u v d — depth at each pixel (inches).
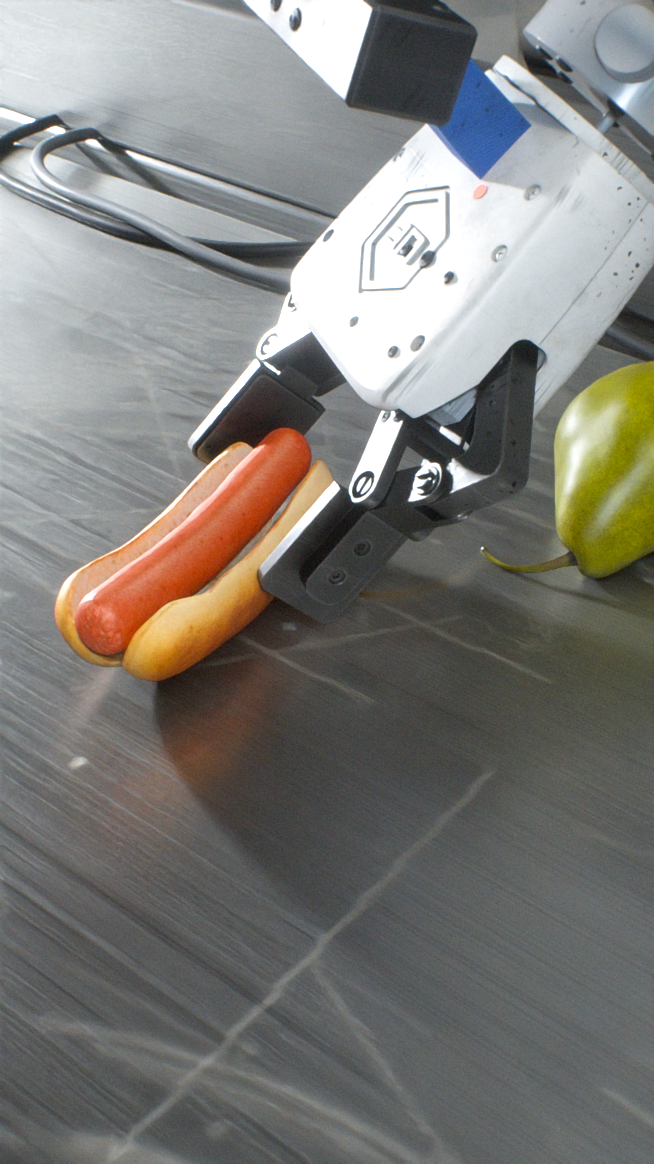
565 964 16.62
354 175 31.76
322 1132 14.95
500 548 22.90
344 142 31.58
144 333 28.43
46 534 23.16
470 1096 15.28
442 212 19.94
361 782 18.87
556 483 22.73
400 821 18.34
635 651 20.95
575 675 20.53
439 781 18.89
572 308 19.27
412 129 30.35
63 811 18.46
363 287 20.48
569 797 18.67
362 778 18.93
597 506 21.63
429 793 18.72
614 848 18.00
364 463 19.88
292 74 31.71
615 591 22.04
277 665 20.68
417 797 18.67
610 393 22.30
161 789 18.77
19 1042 15.78
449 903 17.31
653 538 21.86
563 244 18.83
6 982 16.40
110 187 34.03
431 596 21.94
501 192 19.32
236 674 20.53
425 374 19.11
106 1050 15.71
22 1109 15.15
